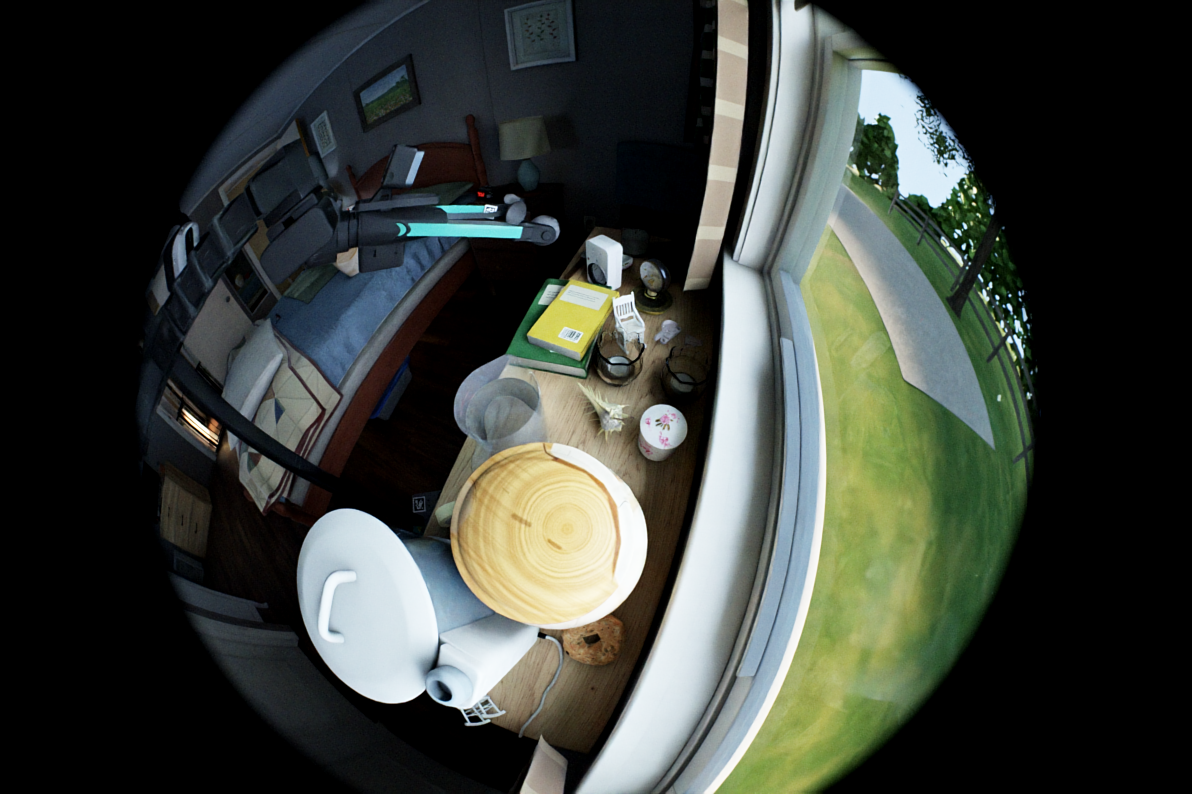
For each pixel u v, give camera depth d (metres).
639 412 0.522
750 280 0.480
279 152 0.061
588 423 0.516
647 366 0.570
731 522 0.281
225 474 1.137
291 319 1.008
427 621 0.158
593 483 0.209
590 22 0.468
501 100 0.934
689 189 1.077
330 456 0.945
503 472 0.213
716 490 0.301
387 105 0.874
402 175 0.182
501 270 1.544
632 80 0.744
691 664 0.205
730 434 0.332
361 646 0.133
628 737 0.160
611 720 0.276
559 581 0.171
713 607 0.237
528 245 1.344
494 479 0.210
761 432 0.331
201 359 0.906
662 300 0.645
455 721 0.617
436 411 1.380
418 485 1.190
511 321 1.653
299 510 0.768
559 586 0.170
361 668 0.120
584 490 0.203
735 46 0.136
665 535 0.415
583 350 0.528
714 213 0.414
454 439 1.301
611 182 1.285
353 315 0.952
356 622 0.144
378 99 0.808
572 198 1.436
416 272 1.226
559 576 0.172
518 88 0.863
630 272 0.720
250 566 0.798
